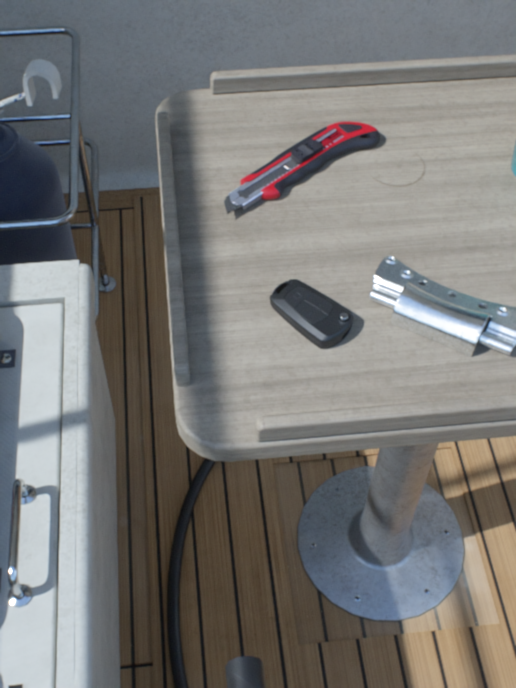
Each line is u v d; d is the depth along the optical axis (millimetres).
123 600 1318
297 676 1250
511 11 1643
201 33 1609
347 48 1668
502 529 1389
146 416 1507
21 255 1317
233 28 1608
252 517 1396
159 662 1259
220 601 1314
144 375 1558
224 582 1332
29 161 1265
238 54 1652
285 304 740
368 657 1267
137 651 1273
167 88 1696
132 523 1393
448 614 1311
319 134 874
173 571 1321
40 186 1274
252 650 1271
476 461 1462
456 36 1673
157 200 1823
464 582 1341
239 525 1388
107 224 1787
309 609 1313
